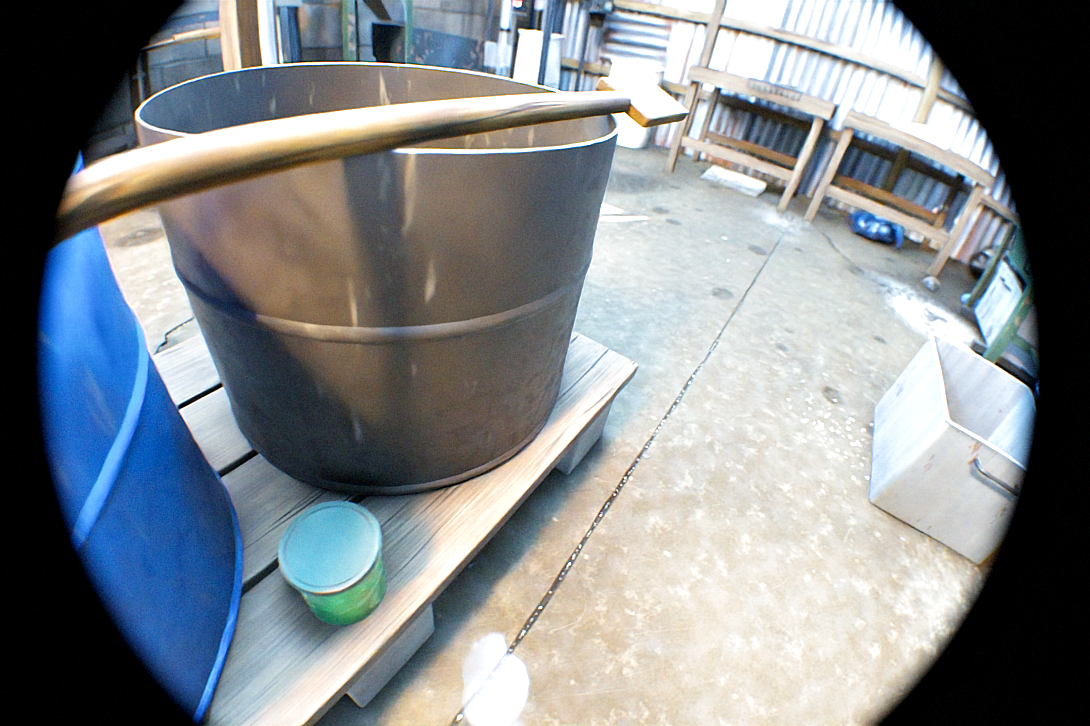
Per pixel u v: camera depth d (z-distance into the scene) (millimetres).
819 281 1782
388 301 365
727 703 569
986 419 976
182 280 403
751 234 2090
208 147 196
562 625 636
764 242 2033
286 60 1669
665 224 2005
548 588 678
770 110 2793
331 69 640
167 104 427
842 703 568
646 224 1969
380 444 478
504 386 501
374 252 334
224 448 560
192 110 482
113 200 166
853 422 1095
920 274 2123
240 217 312
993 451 682
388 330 382
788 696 579
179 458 346
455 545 511
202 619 338
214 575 371
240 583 421
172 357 671
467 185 324
